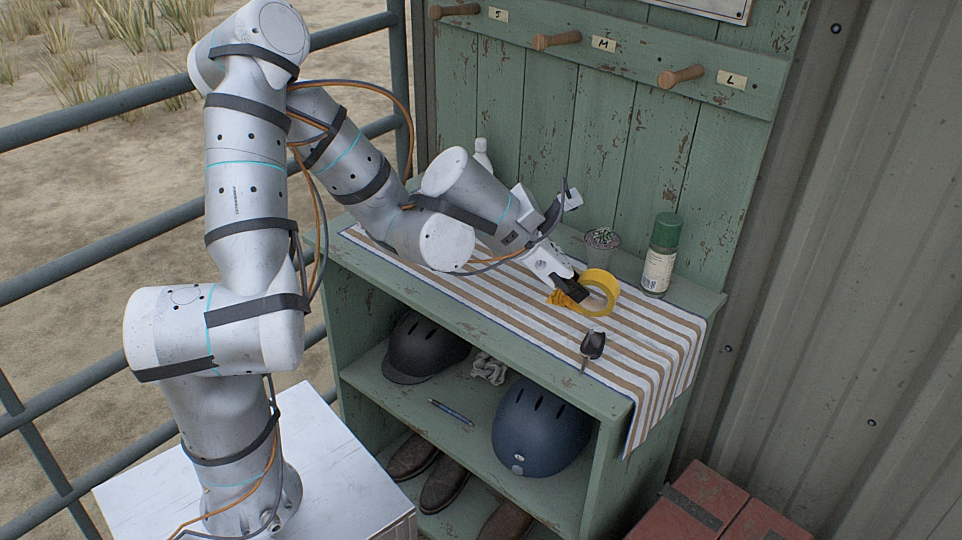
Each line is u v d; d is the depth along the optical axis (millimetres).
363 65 4773
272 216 865
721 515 1379
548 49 1331
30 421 1259
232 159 852
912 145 1057
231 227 838
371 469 1143
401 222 1112
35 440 1285
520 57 1407
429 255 1055
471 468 1529
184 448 958
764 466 1569
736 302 1413
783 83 1086
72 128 1103
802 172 1190
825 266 1249
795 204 1213
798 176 1203
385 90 1032
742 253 1345
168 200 3309
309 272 2887
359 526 1059
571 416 1495
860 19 1012
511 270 1407
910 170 1079
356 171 1065
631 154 1343
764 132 1149
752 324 1393
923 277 1140
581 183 1460
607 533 1479
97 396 2311
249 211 847
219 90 871
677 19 1155
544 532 1876
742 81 1113
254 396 922
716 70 1134
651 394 1181
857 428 1366
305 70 4673
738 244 1341
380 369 1756
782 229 1265
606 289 1248
